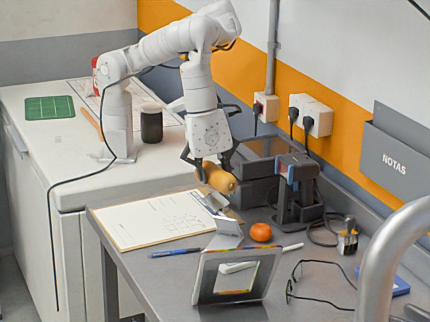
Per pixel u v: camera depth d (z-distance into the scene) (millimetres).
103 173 2252
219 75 2532
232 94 2462
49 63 3126
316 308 1566
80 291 2290
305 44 1993
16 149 2506
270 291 1620
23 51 3060
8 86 2953
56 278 2382
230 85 2465
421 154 1588
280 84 2154
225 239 1792
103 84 2235
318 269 1703
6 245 3371
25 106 2747
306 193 1856
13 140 2535
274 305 1573
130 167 2294
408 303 1538
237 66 2393
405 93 1644
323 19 1894
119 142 2299
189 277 1663
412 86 1619
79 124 2605
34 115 2667
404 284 1630
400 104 1667
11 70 3069
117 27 3192
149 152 2400
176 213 1922
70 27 3105
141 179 2230
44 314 2746
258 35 2228
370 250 507
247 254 1412
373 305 514
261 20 2196
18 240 3070
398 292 1613
